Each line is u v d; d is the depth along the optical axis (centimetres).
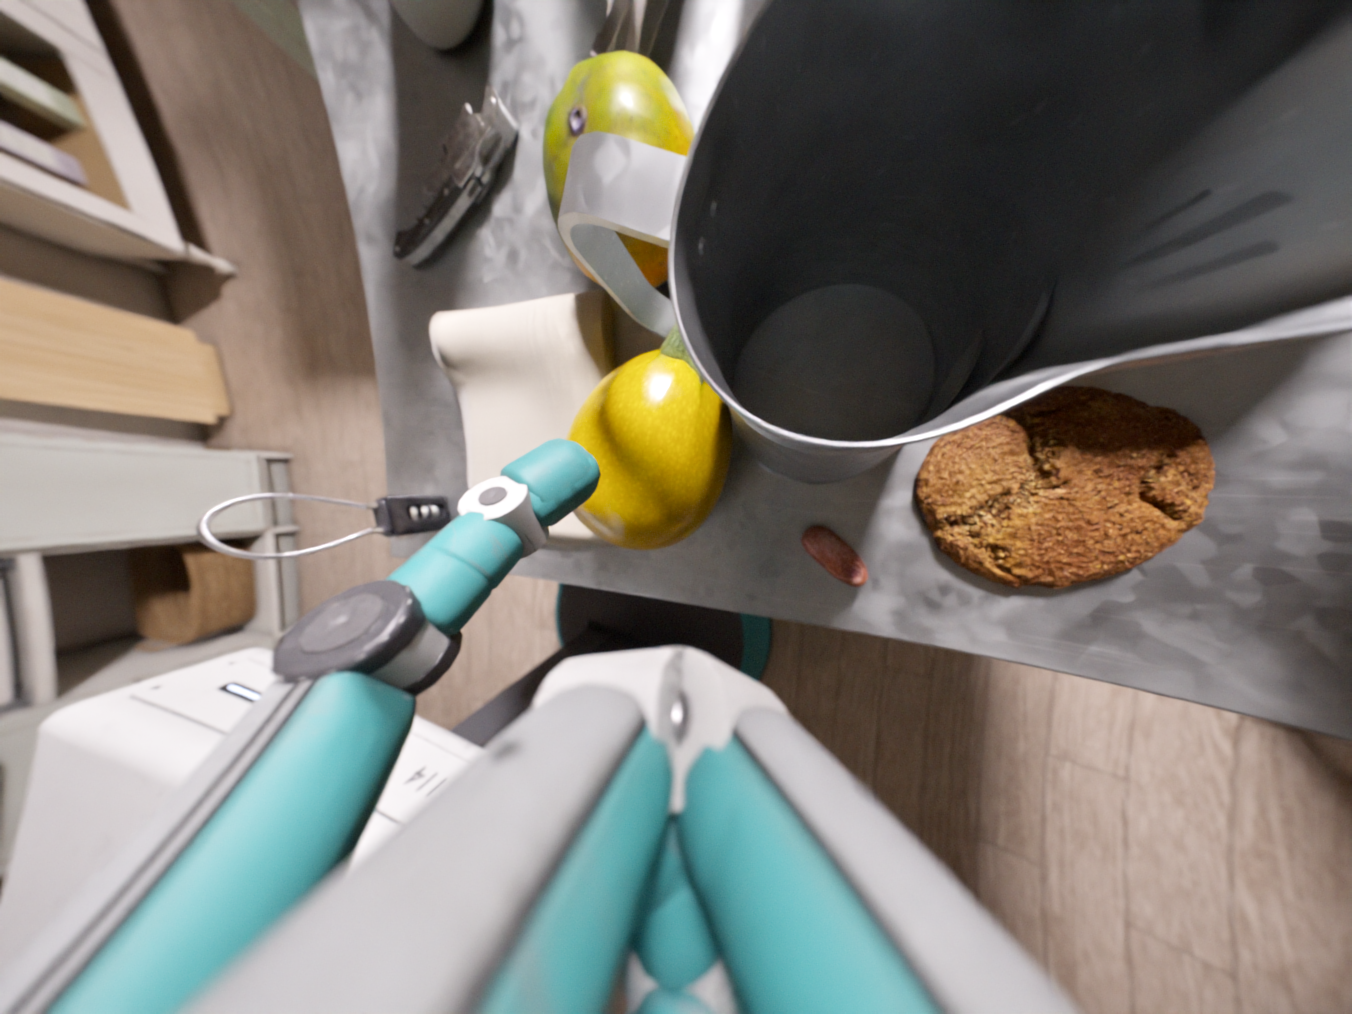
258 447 161.1
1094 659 16.6
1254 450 14.8
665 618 80.7
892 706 91.8
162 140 149.7
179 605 160.1
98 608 155.4
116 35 147.2
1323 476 14.6
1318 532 14.7
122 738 27.8
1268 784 75.5
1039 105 7.4
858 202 10.7
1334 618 14.9
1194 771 77.6
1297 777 74.6
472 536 7.4
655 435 13.3
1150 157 6.4
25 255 145.1
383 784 5.5
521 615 127.9
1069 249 7.5
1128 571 16.0
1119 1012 86.5
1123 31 6.4
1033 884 87.6
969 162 8.8
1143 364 6.0
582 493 9.6
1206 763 77.0
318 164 131.7
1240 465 14.9
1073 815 83.7
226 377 160.6
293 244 140.2
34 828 29.9
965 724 87.3
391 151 25.7
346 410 143.8
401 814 23.9
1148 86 6.4
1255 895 78.2
